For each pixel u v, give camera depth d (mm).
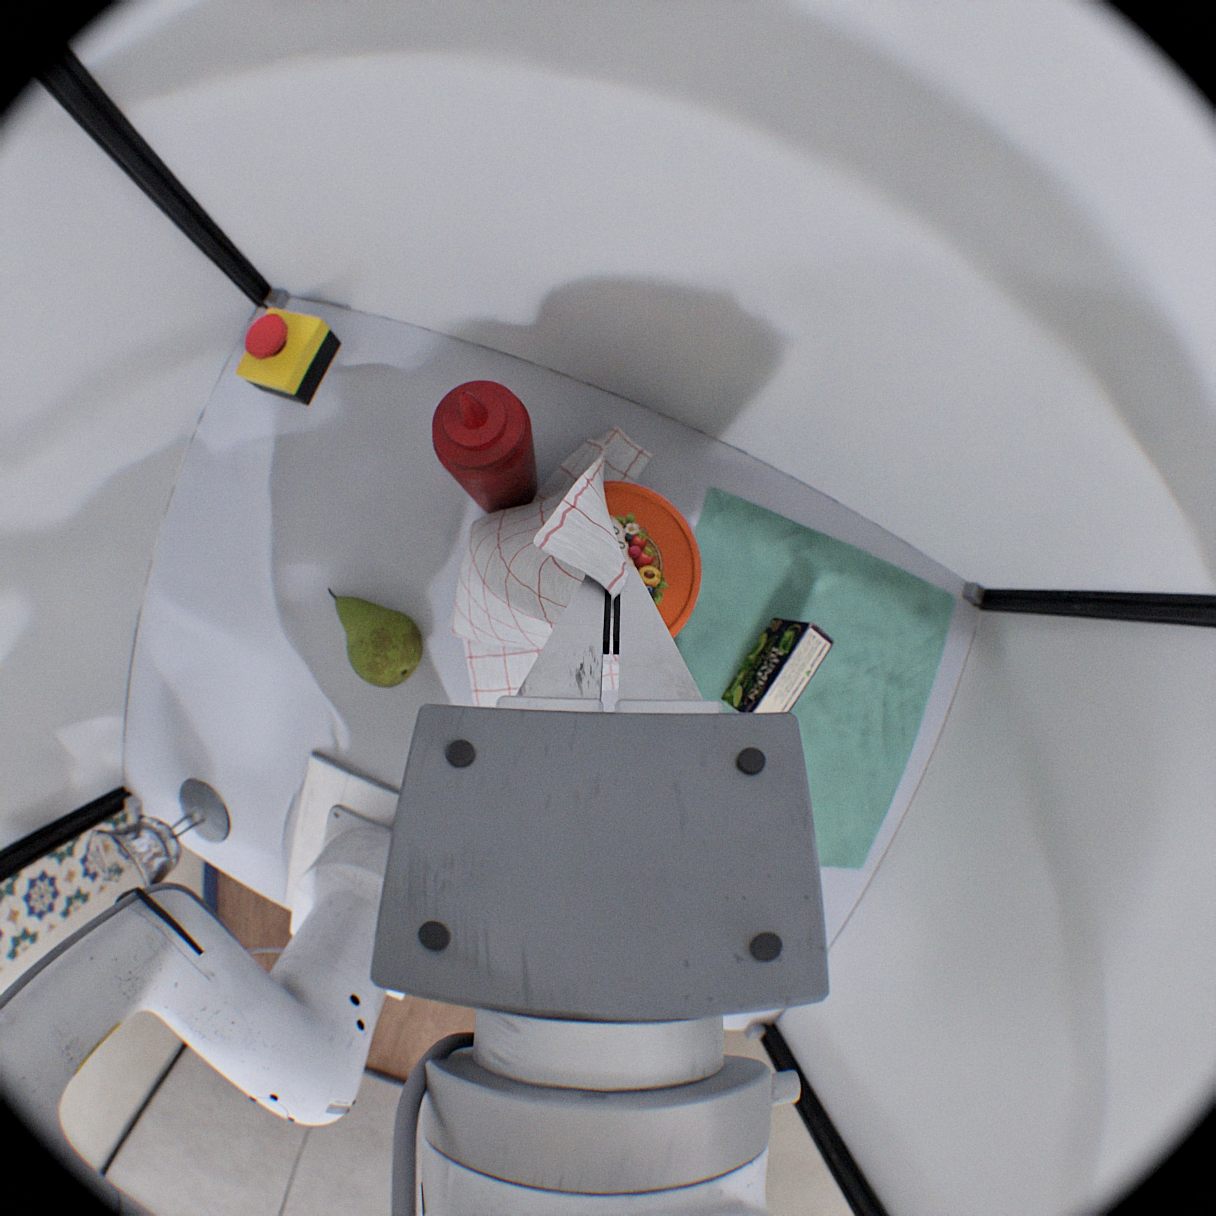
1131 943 149
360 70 104
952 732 459
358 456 400
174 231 209
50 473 199
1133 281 76
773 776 102
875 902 450
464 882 87
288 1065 143
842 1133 264
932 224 122
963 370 192
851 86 80
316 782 396
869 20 51
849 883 472
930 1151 169
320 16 65
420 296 338
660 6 70
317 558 399
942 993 295
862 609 457
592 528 190
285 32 68
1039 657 371
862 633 458
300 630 400
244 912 1128
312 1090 142
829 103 91
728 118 115
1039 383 163
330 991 215
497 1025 75
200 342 321
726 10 66
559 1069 65
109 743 345
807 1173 555
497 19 82
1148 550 203
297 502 395
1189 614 193
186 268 250
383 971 73
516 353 404
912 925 382
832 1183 478
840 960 446
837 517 451
